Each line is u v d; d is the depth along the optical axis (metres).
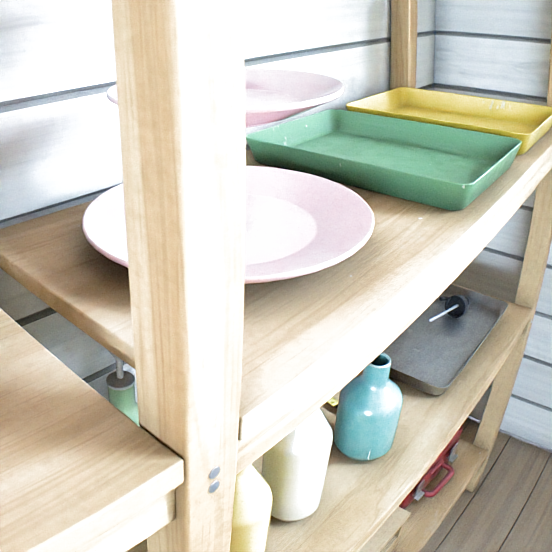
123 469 0.252
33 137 0.576
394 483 0.560
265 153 0.692
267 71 0.545
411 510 0.845
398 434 0.638
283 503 0.520
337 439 0.622
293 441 0.504
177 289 0.234
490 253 1.124
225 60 0.223
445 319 0.866
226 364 0.259
